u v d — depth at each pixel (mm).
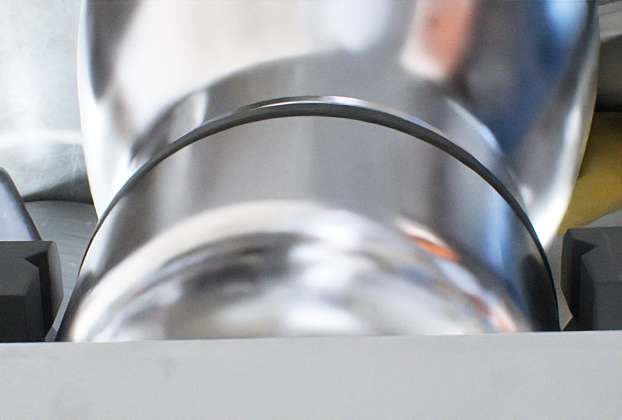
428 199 124
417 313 114
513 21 168
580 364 86
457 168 133
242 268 114
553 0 180
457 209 125
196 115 146
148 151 150
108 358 88
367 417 80
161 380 85
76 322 121
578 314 137
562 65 175
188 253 117
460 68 156
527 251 132
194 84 154
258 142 130
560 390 83
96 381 85
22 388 85
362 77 146
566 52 178
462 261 118
